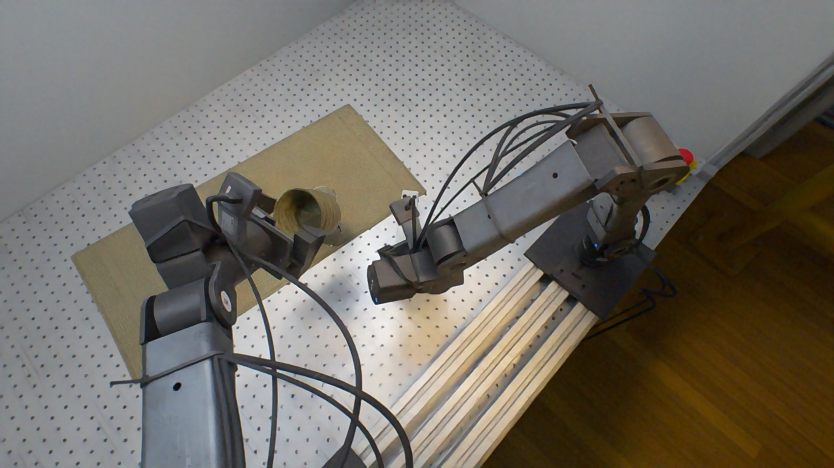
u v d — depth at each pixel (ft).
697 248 5.921
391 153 3.164
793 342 5.364
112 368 2.474
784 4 2.226
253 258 1.467
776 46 2.371
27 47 2.385
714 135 2.969
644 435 4.886
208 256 1.439
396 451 2.278
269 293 2.670
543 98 3.424
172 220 1.278
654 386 5.128
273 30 3.509
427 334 2.562
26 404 2.386
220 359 1.059
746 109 2.703
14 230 2.885
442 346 2.530
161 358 1.068
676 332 5.423
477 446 2.181
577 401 5.052
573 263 2.574
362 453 2.178
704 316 5.517
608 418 4.968
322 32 3.782
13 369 2.472
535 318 2.496
